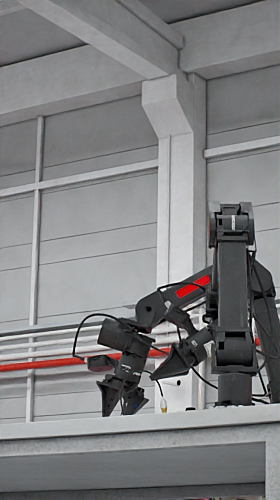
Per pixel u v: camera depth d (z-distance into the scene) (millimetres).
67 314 16709
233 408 2186
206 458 2675
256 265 2960
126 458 2699
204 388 15339
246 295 2465
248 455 2615
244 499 4144
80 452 2353
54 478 3149
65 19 14368
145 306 2939
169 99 15757
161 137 16150
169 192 15907
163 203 15917
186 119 15845
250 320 2505
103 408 2892
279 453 2137
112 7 15088
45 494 3494
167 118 15940
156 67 15612
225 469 2878
